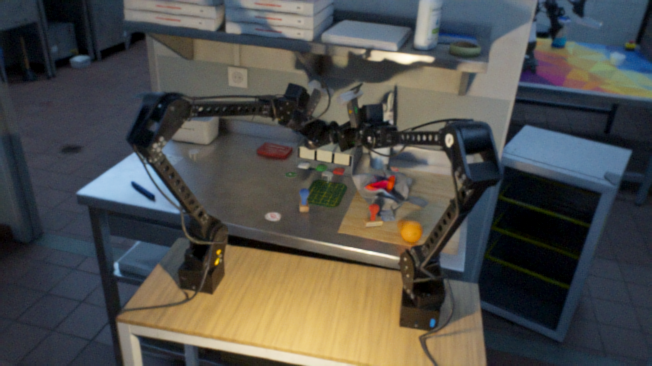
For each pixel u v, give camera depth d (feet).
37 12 17.321
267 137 7.609
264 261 5.195
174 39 6.857
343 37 5.604
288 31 5.687
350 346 4.272
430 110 6.850
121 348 4.590
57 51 18.942
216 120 7.407
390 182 6.120
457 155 3.511
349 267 5.174
